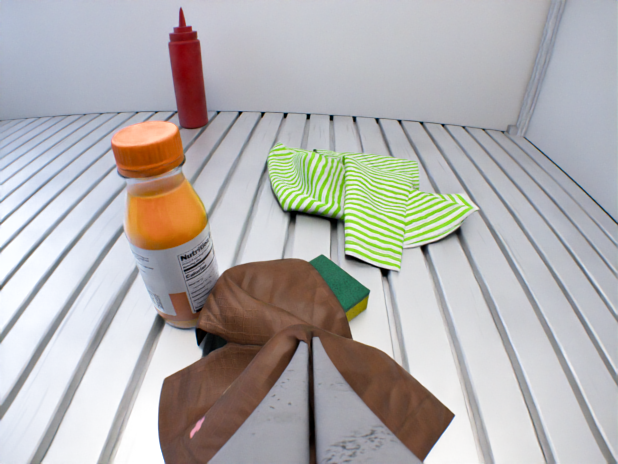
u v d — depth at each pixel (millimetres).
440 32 555
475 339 248
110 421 182
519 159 545
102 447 168
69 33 558
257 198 423
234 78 625
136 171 170
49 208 368
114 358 220
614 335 244
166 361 223
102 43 575
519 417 194
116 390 200
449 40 562
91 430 175
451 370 226
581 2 440
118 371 212
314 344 163
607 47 398
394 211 366
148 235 189
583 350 234
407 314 268
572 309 271
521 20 524
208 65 610
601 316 263
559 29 504
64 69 604
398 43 573
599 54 416
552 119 551
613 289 291
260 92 642
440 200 379
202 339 238
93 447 166
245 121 618
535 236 362
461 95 625
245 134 564
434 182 459
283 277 252
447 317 275
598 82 425
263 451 76
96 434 173
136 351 227
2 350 208
